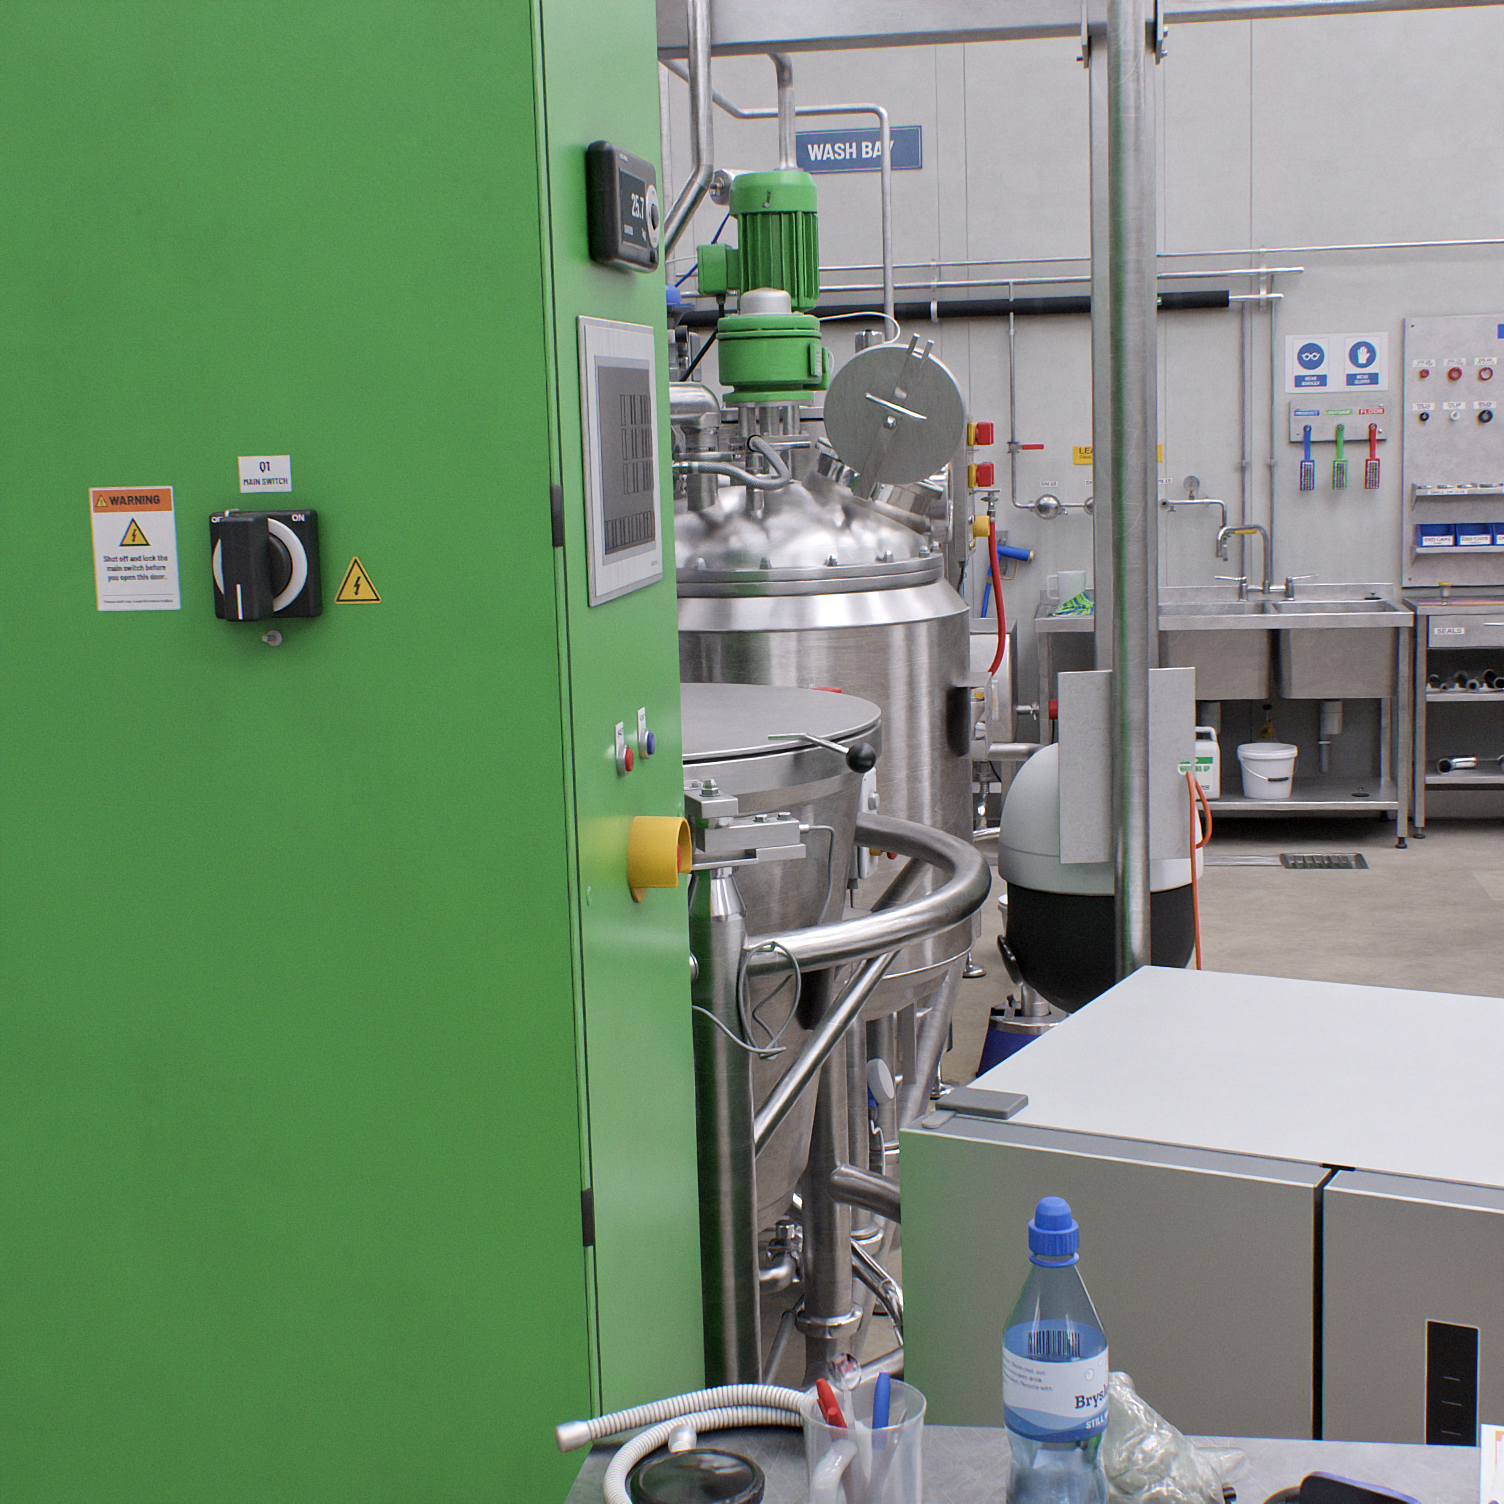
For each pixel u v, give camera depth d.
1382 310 9.000
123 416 1.920
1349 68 8.887
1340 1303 2.031
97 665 1.957
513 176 1.839
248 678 1.937
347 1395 2.022
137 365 1.912
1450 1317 1.984
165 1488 2.064
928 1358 2.245
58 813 1.983
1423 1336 1.998
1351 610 9.022
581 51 1.972
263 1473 2.046
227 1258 2.021
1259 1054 2.445
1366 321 9.016
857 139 9.218
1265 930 7.373
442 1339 1.999
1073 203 9.125
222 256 1.886
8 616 1.963
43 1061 2.020
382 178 1.856
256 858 1.960
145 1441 2.060
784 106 5.502
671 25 4.131
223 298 1.892
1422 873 8.169
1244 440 9.131
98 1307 2.048
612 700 2.072
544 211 1.843
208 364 1.902
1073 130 9.084
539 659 1.895
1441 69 8.835
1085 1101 2.300
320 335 1.883
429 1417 2.012
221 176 1.877
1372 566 9.151
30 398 1.931
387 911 1.949
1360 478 9.108
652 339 2.231
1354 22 8.859
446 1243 1.985
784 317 3.846
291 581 1.889
